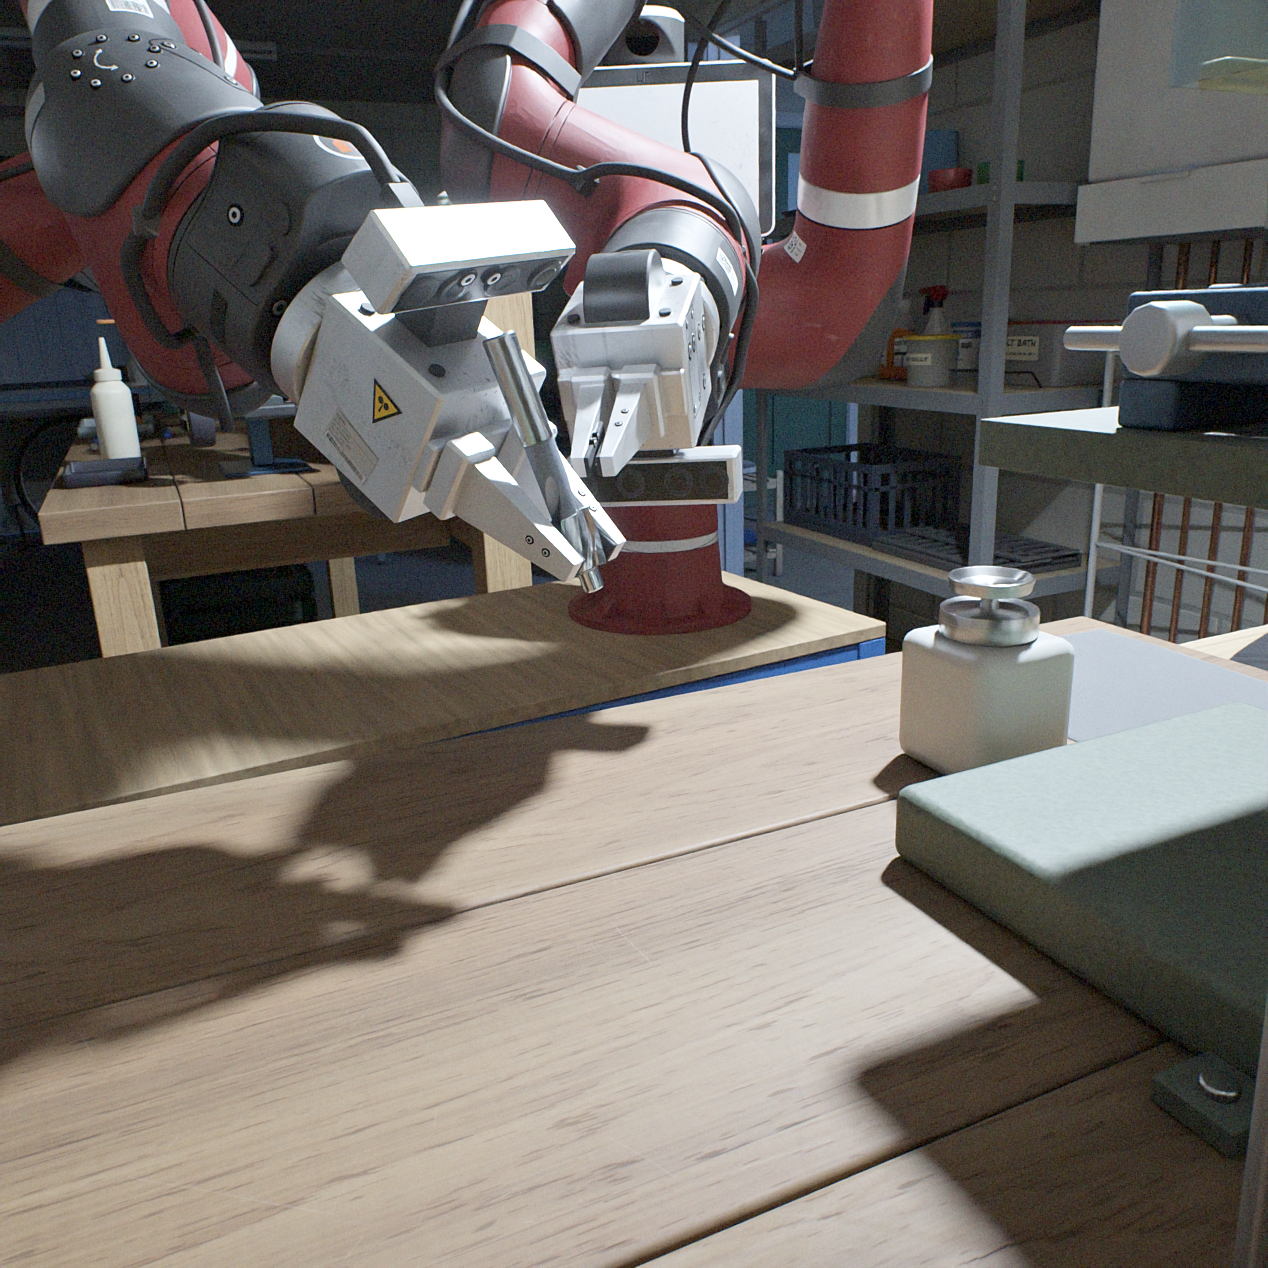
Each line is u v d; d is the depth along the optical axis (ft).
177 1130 0.921
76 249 2.891
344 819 1.492
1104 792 1.265
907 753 1.610
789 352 3.296
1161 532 7.656
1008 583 1.515
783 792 1.524
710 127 3.449
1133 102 6.292
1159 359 0.851
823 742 1.694
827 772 1.584
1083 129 7.727
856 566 8.610
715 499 1.768
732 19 11.625
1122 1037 0.992
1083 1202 0.812
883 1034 1.010
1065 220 8.000
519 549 1.299
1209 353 0.859
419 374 1.248
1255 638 2.643
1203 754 1.358
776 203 18.933
